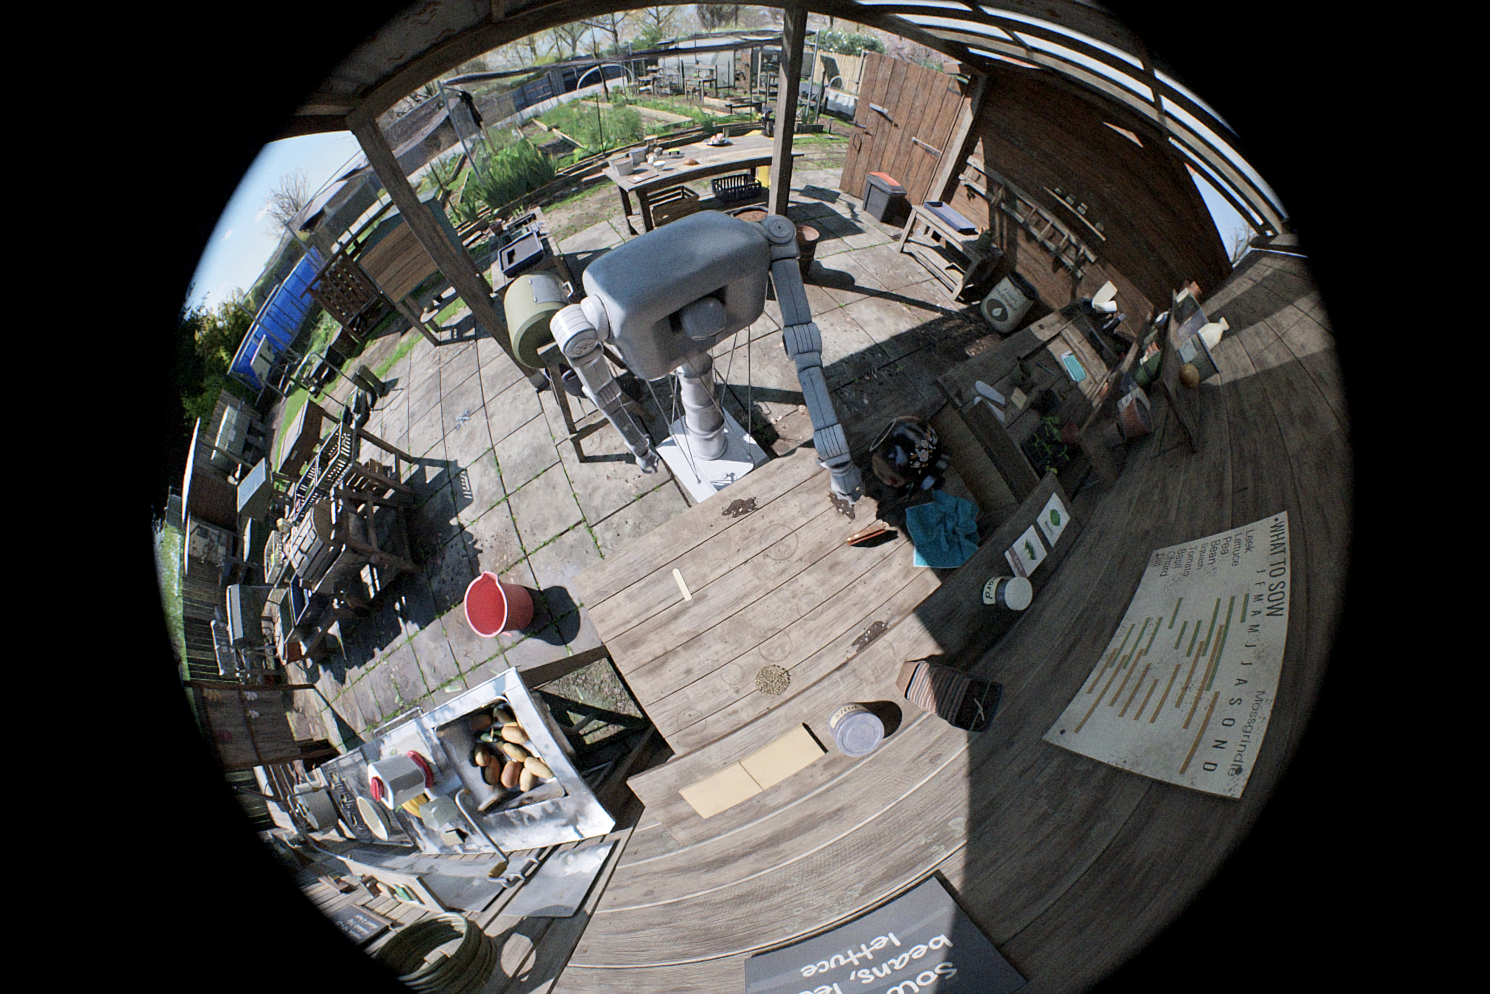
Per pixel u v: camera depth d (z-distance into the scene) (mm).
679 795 457
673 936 180
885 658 545
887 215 2717
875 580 997
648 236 627
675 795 456
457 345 2194
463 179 3976
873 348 2230
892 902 157
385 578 1450
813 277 2428
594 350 689
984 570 594
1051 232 1513
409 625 1518
